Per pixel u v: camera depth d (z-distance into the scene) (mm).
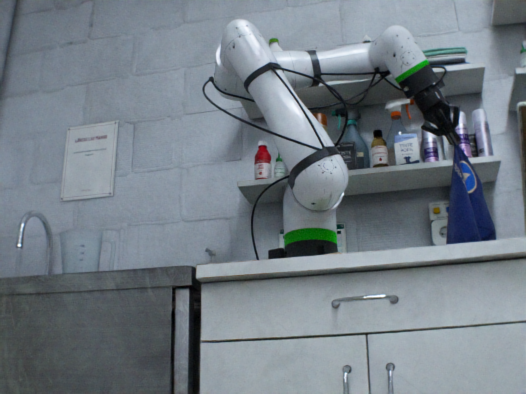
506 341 1361
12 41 2781
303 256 1498
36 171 2507
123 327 1543
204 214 2278
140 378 1490
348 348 1436
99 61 2621
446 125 1792
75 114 2557
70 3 2773
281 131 1568
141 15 2653
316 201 1564
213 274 1531
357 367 1417
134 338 1527
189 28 2572
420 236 2078
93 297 1587
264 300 1517
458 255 1415
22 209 2463
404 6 2384
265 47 1642
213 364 1492
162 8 2640
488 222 1695
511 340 1360
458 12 2323
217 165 2331
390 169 1986
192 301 1567
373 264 1452
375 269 1484
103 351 1533
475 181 1750
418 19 2352
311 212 1618
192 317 1555
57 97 2609
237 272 1519
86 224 2373
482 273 1423
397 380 1387
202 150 2367
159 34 2597
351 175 2009
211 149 2360
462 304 1411
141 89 2522
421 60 1761
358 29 2394
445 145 2148
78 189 2428
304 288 1506
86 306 1583
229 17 2546
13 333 1604
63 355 1553
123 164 2425
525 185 1773
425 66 1764
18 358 1577
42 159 2521
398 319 1432
